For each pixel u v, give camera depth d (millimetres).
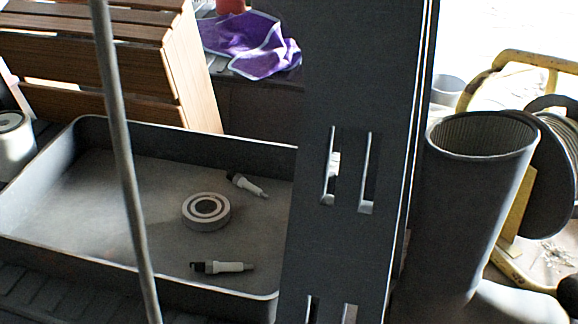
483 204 688
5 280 669
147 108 869
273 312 605
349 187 488
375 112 464
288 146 800
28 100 946
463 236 722
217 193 778
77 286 667
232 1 1307
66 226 742
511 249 1024
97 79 844
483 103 1517
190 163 853
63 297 650
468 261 752
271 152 809
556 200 933
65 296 653
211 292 594
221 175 838
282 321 543
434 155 683
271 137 1126
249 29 1211
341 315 525
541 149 936
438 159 679
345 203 493
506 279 1003
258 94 1107
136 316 629
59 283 670
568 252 1057
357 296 515
